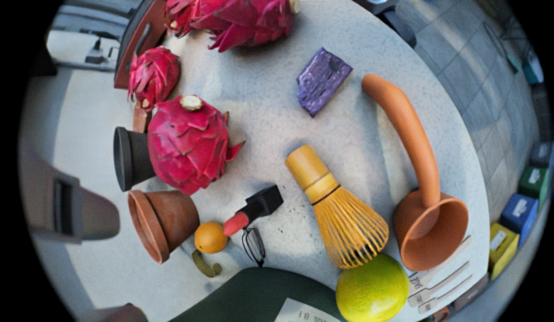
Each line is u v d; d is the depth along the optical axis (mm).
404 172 127
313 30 143
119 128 164
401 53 113
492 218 432
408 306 117
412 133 79
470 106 555
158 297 153
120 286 100
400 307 61
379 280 83
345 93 141
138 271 160
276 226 180
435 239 96
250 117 179
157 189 289
